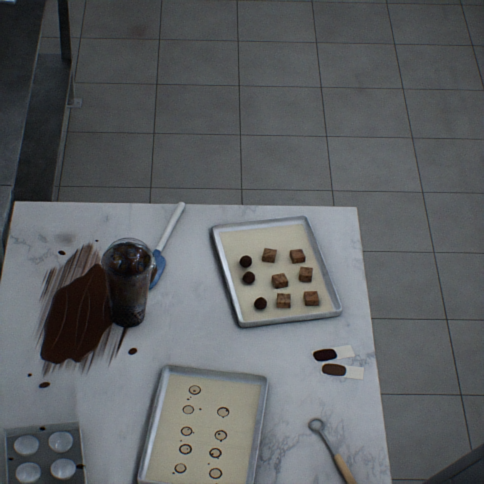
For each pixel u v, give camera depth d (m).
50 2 5.139
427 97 4.725
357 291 2.640
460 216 4.225
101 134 4.499
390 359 3.735
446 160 4.446
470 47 4.984
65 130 4.510
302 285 2.642
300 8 5.161
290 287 2.636
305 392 2.430
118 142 4.468
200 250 2.719
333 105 4.670
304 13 5.133
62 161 4.379
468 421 3.568
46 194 3.934
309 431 2.359
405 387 3.655
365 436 2.354
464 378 3.688
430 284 3.977
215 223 2.786
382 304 3.905
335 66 4.858
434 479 2.553
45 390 2.414
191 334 2.534
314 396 2.423
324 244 2.745
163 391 2.416
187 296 2.614
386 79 4.804
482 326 3.847
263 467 2.294
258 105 4.656
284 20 5.090
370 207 4.245
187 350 2.502
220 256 2.680
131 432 2.345
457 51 4.960
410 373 3.696
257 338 2.531
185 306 2.592
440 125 4.598
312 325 2.563
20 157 4.066
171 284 2.639
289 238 2.750
